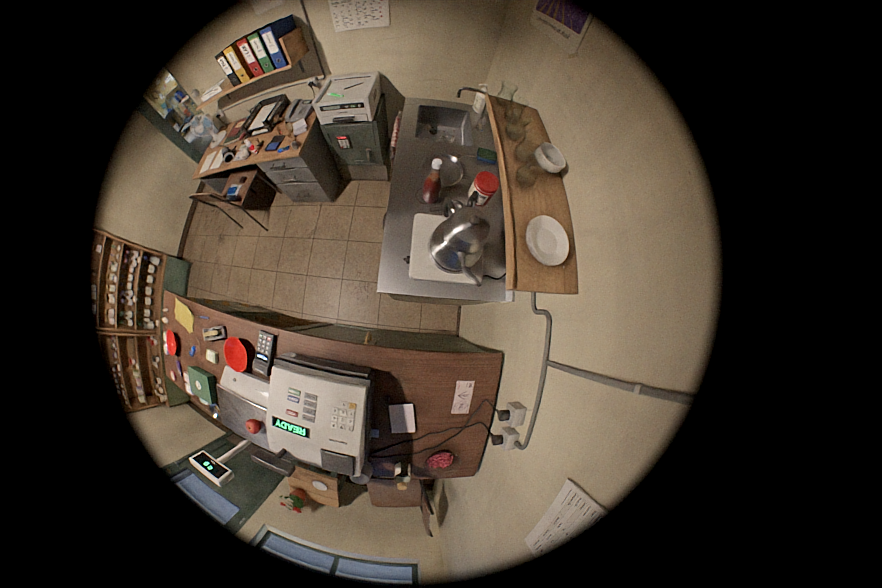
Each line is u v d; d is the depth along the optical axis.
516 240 0.403
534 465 0.331
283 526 0.444
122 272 0.698
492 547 0.199
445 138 1.098
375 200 1.799
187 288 1.645
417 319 1.612
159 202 1.180
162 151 0.971
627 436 0.124
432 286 0.787
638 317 0.198
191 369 0.607
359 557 0.360
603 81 0.177
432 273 0.733
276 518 0.496
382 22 0.587
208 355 0.665
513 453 0.452
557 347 0.429
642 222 0.196
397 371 0.701
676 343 0.101
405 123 0.943
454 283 0.763
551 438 0.326
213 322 0.724
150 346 1.041
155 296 1.161
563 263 0.393
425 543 0.530
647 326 0.173
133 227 0.827
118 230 0.591
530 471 0.331
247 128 1.056
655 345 0.145
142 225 0.969
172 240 1.515
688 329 0.082
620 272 0.256
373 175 1.752
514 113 0.483
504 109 0.485
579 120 0.315
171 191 1.339
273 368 0.575
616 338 0.243
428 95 1.173
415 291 0.784
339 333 1.084
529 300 0.614
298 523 0.536
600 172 0.292
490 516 0.351
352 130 1.194
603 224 0.305
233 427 0.533
